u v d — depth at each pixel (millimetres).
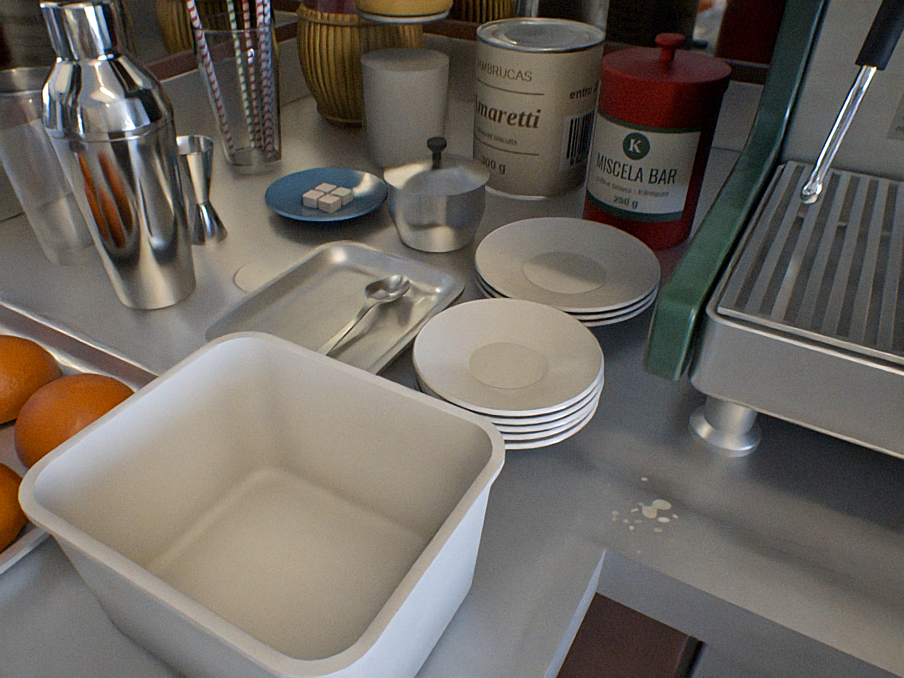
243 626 340
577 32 711
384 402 344
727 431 437
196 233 642
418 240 629
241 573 364
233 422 390
